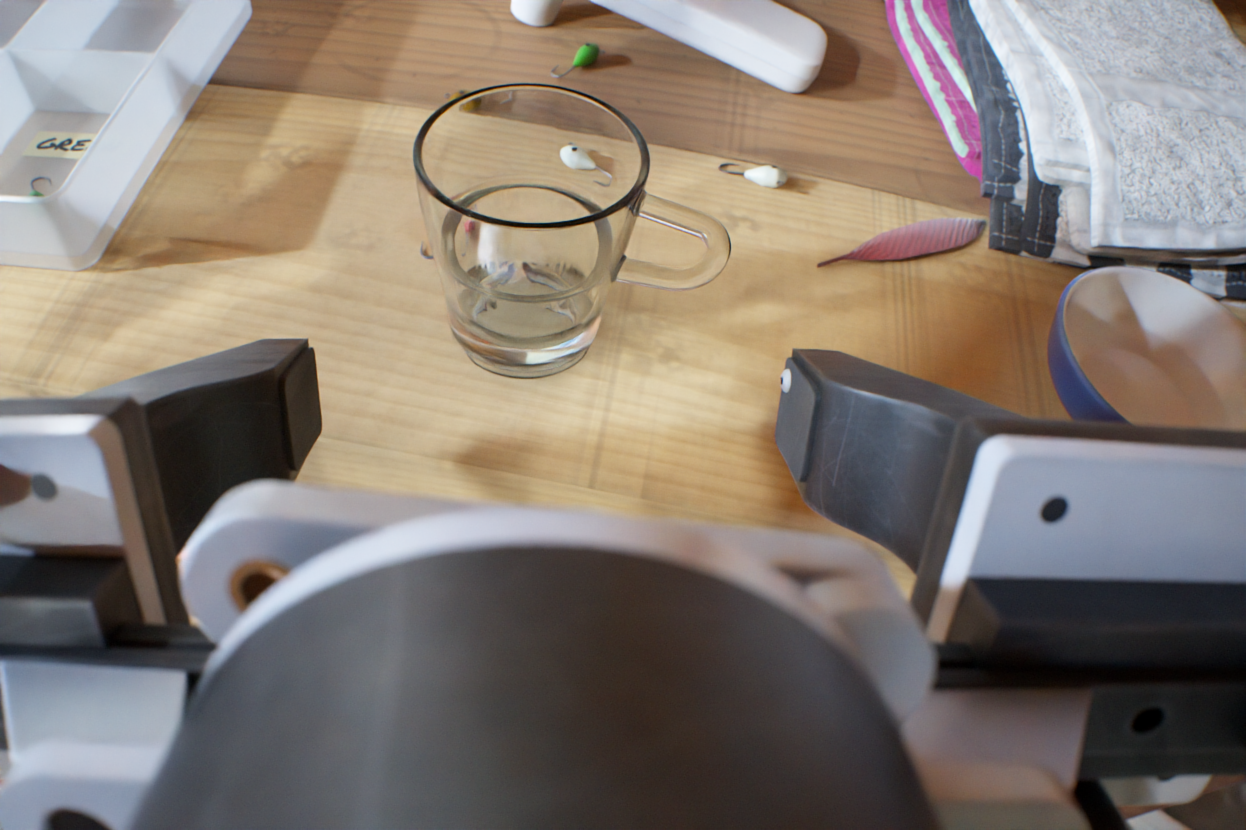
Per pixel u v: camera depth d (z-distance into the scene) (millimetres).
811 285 295
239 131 324
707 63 359
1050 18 315
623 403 266
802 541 62
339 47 354
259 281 285
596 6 378
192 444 121
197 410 120
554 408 264
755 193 317
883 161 332
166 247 292
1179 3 329
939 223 309
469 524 51
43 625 76
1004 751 67
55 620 76
